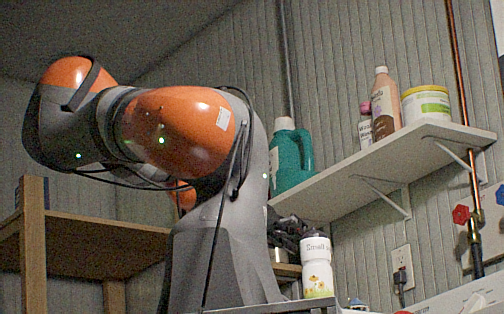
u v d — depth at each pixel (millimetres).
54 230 4001
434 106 3161
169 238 2234
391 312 3418
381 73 3355
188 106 2222
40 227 3845
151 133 2239
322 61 3799
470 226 3130
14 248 4127
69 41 4337
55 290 4396
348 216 3610
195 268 2116
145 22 4259
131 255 4285
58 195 4520
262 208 2270
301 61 3881
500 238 3117
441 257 3297
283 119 3678
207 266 2114
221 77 4212
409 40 3507
